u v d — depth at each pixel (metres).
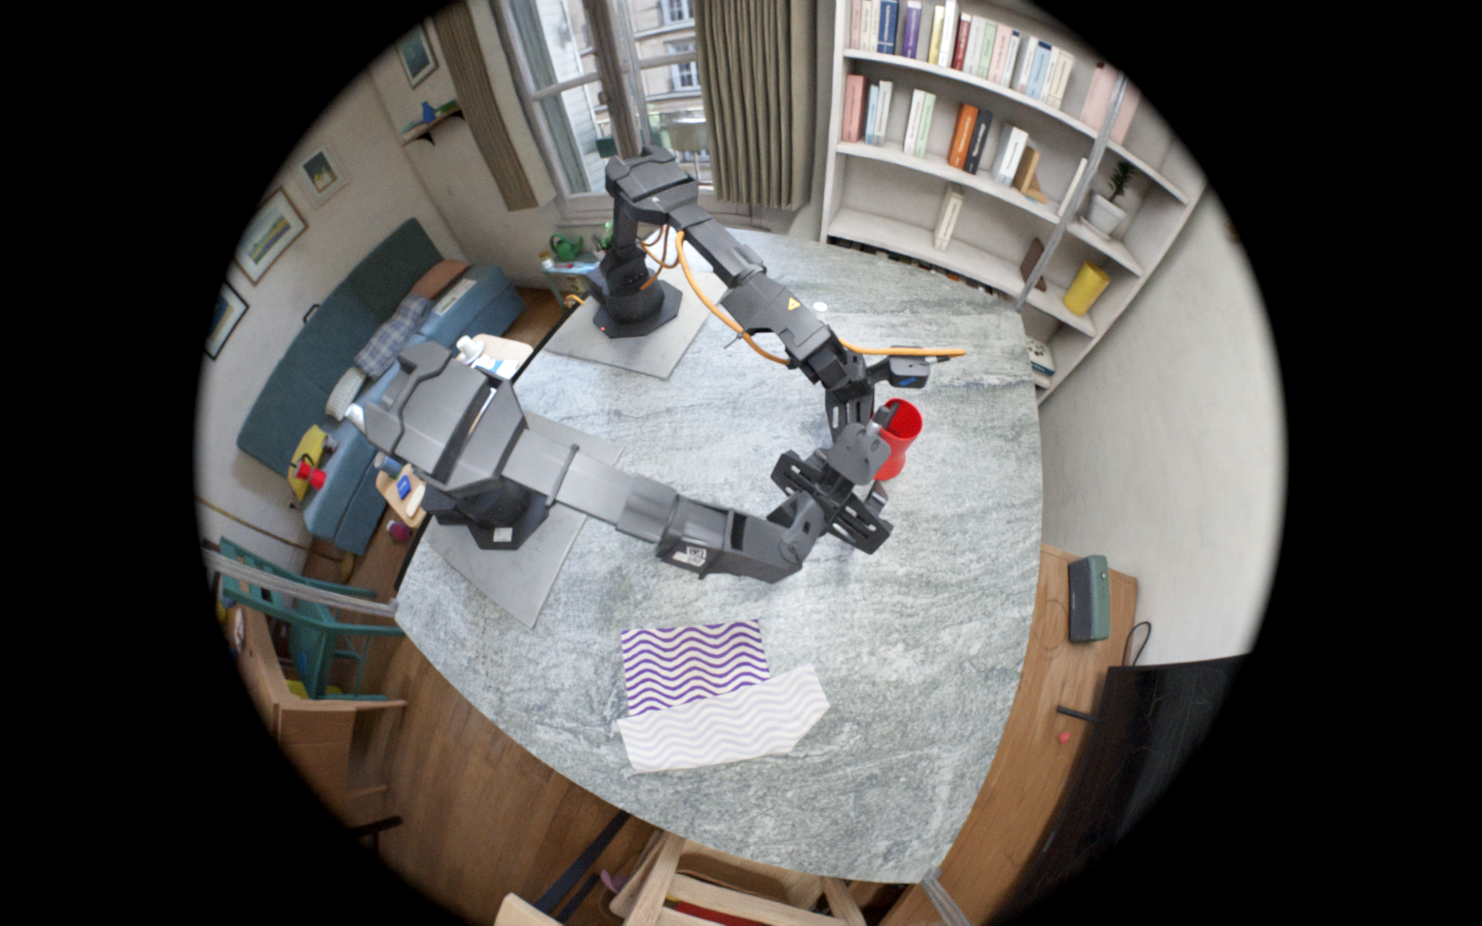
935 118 0.585
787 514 0.323
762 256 0.834
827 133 0.784
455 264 1.485
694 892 0.264
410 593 0.474
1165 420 0.458
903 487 0.529
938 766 0.327
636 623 0.459
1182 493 0.372
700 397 0.629
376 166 0.901
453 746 0.836
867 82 0.556
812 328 0.341
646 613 0.466
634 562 0.501
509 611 0.459
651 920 0.172
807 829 0.303
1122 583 0.448
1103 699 0.311
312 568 1.177
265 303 0.618
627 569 0.496
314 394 1.077
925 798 0.304
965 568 0.461
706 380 0.646
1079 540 0.726
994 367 0.635
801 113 0.671
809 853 0.281
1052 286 0.804
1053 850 0.173
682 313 0.728
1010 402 0.593
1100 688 0.361
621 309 0.677
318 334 0.998
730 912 0.233
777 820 0.314
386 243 1.205
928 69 0.381
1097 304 0.696
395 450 0.175
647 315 0.710
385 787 0.618
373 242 1.198
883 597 0.456
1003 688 0.367
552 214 1.445
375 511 1.251
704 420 0.606
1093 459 0.752
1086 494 0.752
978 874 0.228
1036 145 0.488
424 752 0.793
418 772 0.732
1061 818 0.216
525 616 0.456
